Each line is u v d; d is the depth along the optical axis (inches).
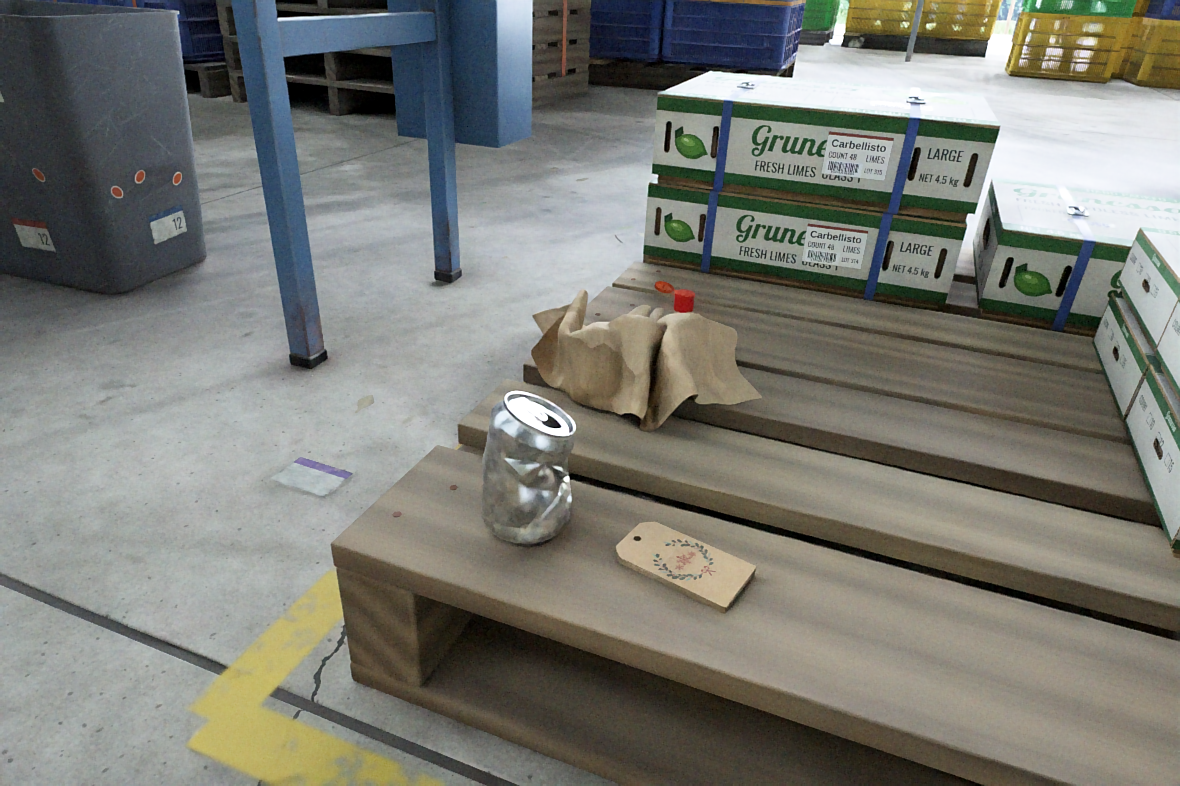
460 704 22.61
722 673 17.98
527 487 20.64
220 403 38.79
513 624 19.97
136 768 21.31
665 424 27.71
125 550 29.02
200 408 38.29
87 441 35.33
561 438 20.41
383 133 101.28
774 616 19.58
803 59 221.37
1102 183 92.36
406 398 40.00
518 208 72.39
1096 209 39.68
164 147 50.82
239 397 39.40
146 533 29.92
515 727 22.05
